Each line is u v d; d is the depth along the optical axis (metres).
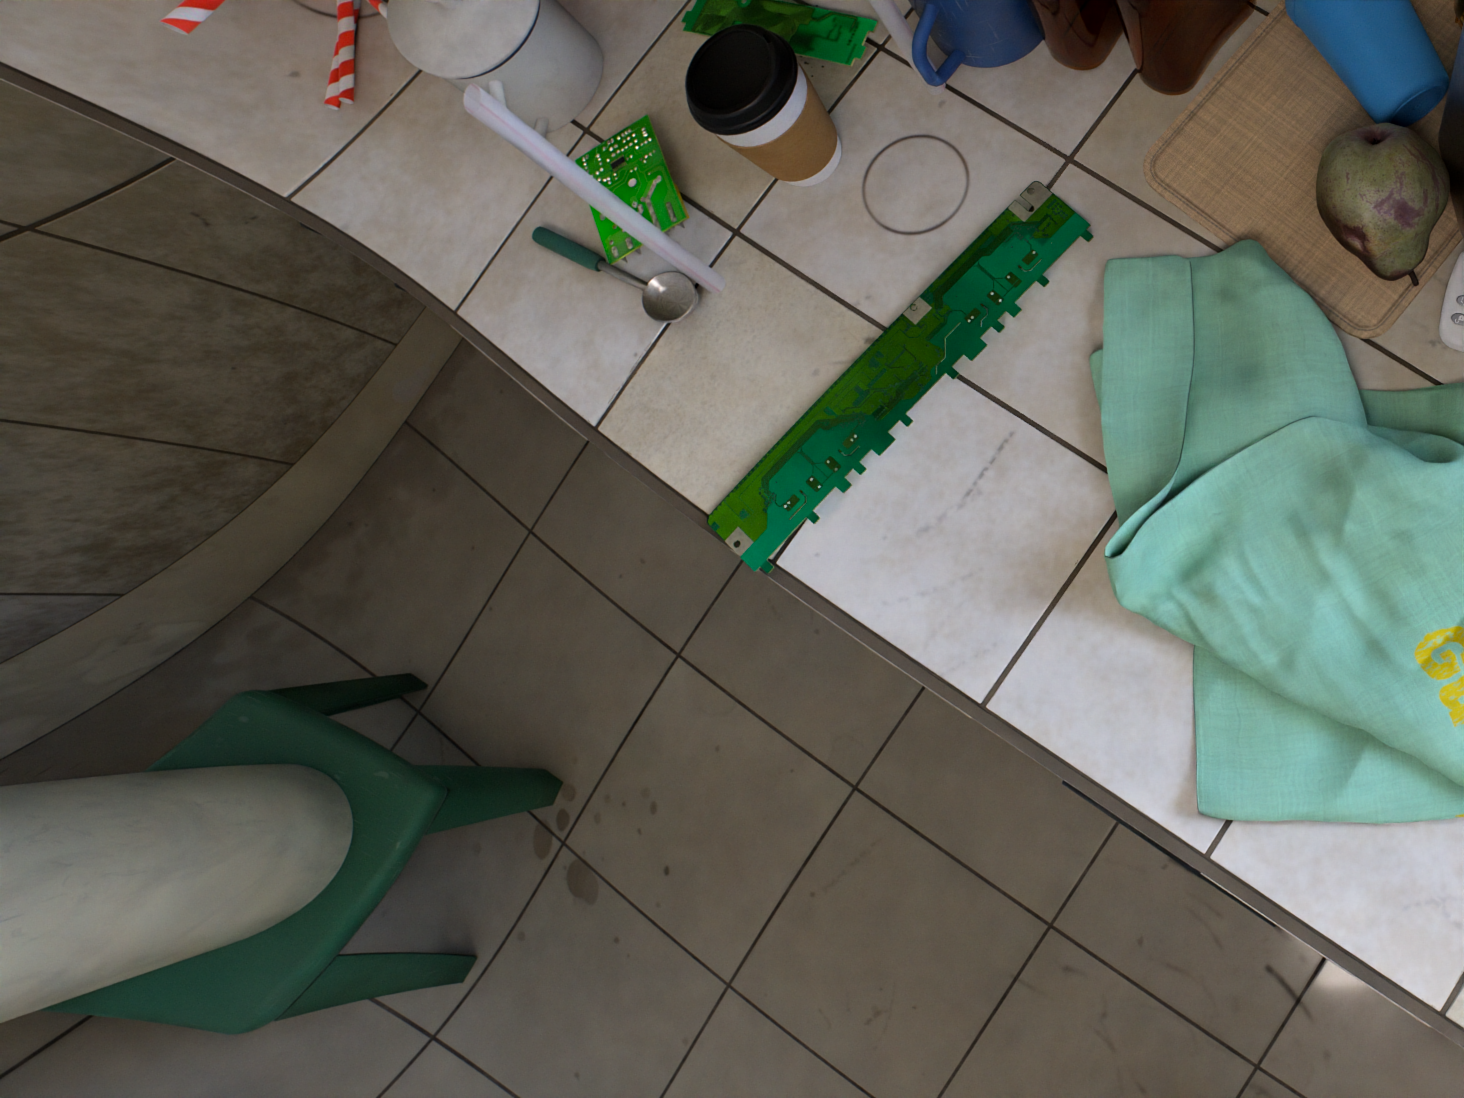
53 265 1.201
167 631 1.468
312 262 1.324
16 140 1.149
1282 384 0.659
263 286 1.302
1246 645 0.639
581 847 1.442
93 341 1.246
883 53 0.736
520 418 1.557
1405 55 0.675
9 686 1.419
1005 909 1.433
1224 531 0.651
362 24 0.745
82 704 1.471
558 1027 1.394
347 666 1.486
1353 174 0.643
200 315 1.280
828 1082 1.389
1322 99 0.726
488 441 1.550
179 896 1.098
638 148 0.701
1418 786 0.634
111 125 0.726
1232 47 0.737
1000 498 0.679
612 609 1.504
